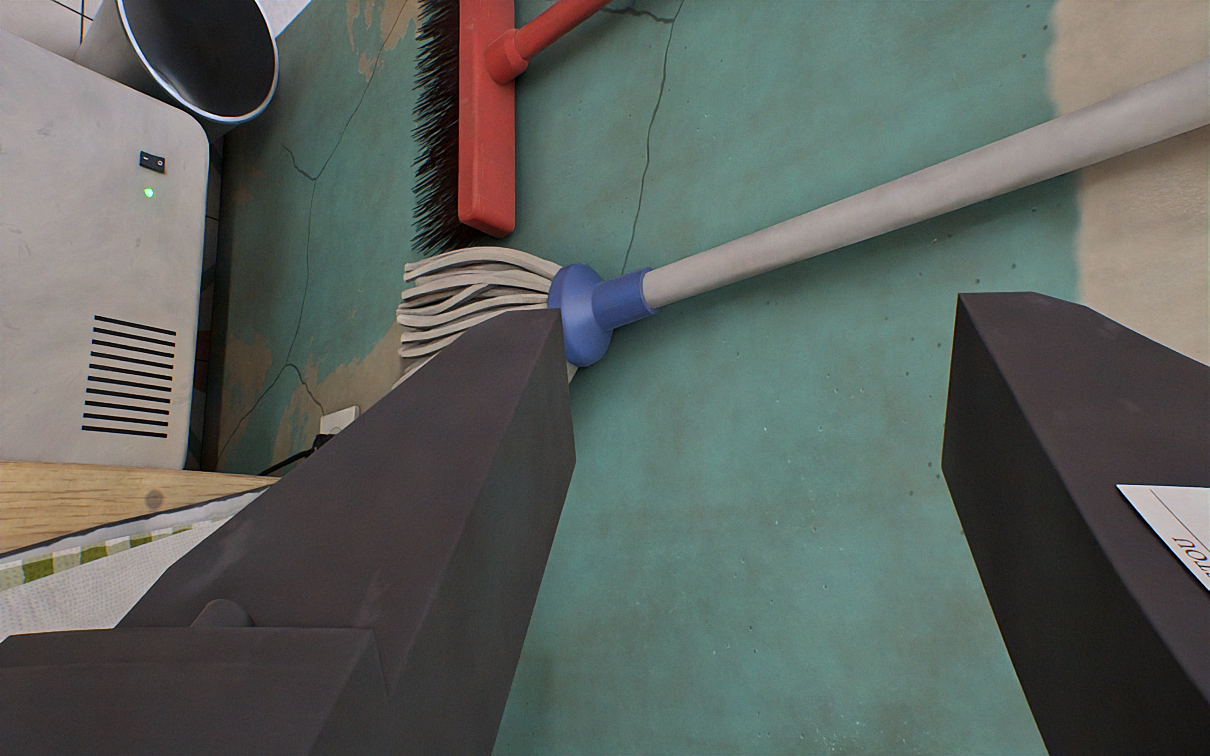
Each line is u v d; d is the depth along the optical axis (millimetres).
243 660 63
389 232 938
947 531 456
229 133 1334
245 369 1176
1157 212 411
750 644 534
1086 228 429
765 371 551
